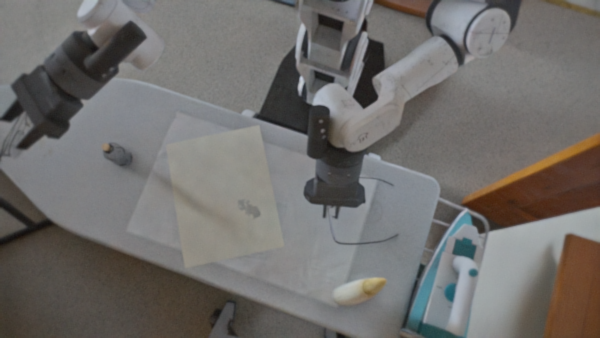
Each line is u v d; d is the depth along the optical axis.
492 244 1.326
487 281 1.272
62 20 2.066
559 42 2.014
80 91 0.685
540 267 1.011
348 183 0.812
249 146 0.991
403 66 0.736
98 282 1.779
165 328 1.734
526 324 0.988
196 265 0.931
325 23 1.208
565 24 2.036
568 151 1.103
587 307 0.675
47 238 1.823
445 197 1.848
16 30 2.056
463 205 1.826
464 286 0.796
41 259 1.802
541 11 2.053
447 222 1.823
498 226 1.817
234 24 2.051
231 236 0.944
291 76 1.802
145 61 0.703
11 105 0.718
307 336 1.722
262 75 1.988
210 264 0.932
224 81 1.983
